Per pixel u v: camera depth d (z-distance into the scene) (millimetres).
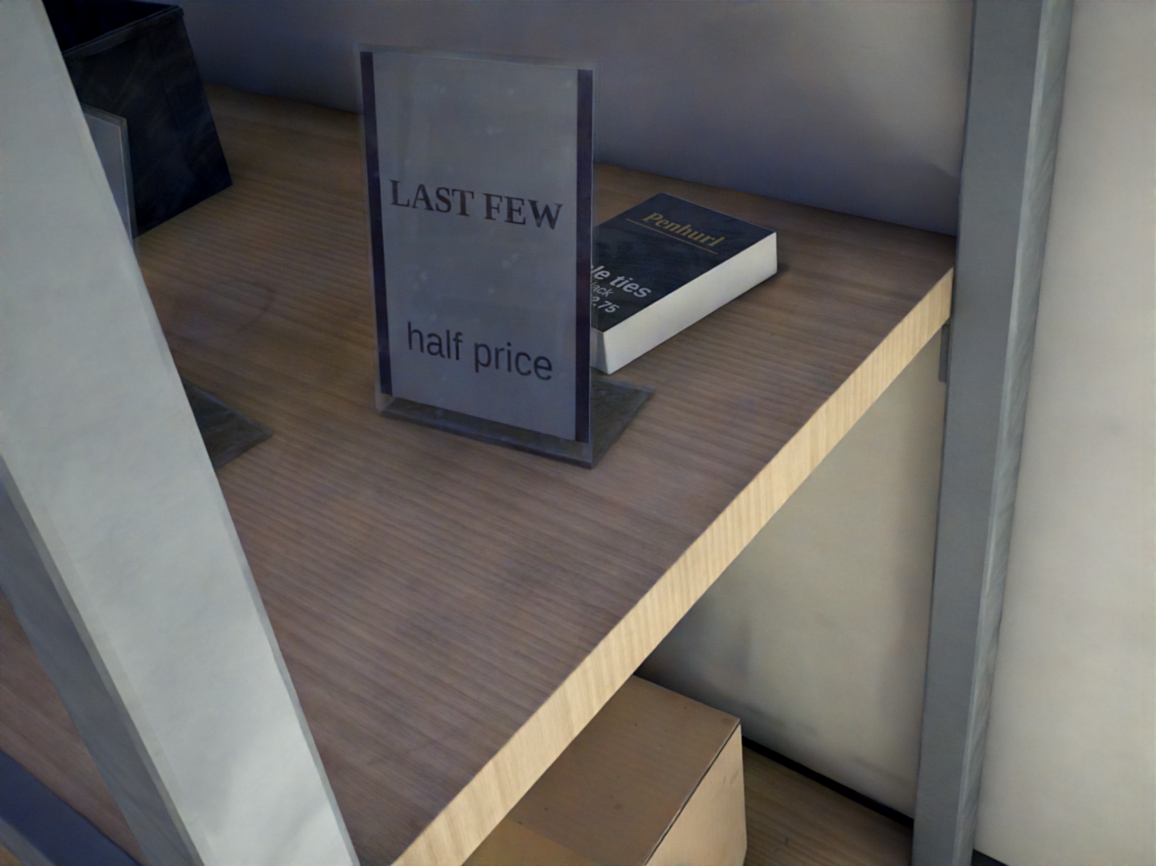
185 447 200
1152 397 574
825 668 833
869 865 838
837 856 847
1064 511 640
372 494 475
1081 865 779
